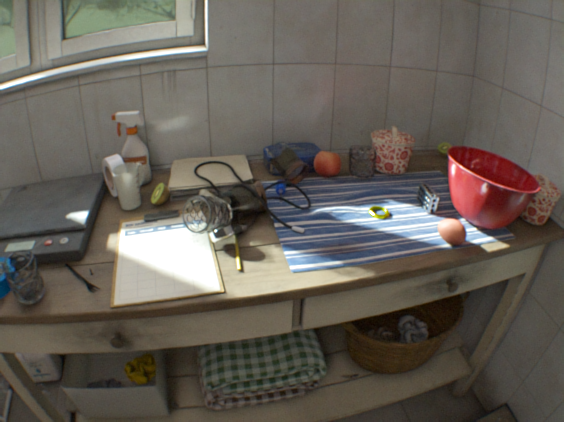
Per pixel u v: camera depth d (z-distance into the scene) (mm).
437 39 1146
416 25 1105
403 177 1140
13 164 1019
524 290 1046
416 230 887
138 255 781
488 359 1308
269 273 752
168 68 1020
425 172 1180
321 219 908
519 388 1096
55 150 1046
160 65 1009
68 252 740
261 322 772
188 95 1080
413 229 891
